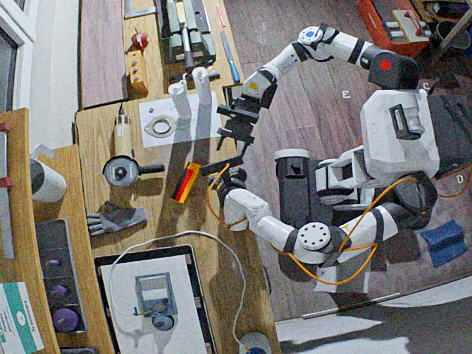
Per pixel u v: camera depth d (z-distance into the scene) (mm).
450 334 1099
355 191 1949
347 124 2385
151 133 1473
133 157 1423
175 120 1484
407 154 935
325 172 1613
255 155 2344
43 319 644
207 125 1480
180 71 1642
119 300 1275
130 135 1435
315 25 2568
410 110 853
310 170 2143
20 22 1191
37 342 616
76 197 1005
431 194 880
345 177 1560
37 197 891
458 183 2285
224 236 1383
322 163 1670
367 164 1066
